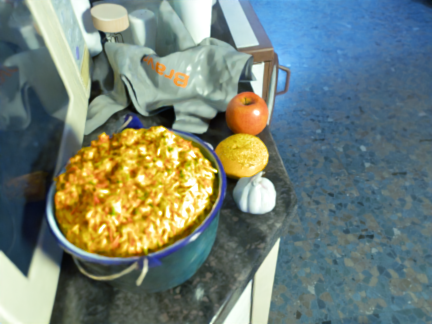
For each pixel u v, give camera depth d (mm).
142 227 275
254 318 663
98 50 706
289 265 1350
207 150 349
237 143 467
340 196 1572
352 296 1267
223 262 387
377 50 2417
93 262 269
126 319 350
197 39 707
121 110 583
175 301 359
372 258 1365
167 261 289
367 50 2424
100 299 364
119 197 285
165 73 578
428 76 2180
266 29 2702
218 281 372
